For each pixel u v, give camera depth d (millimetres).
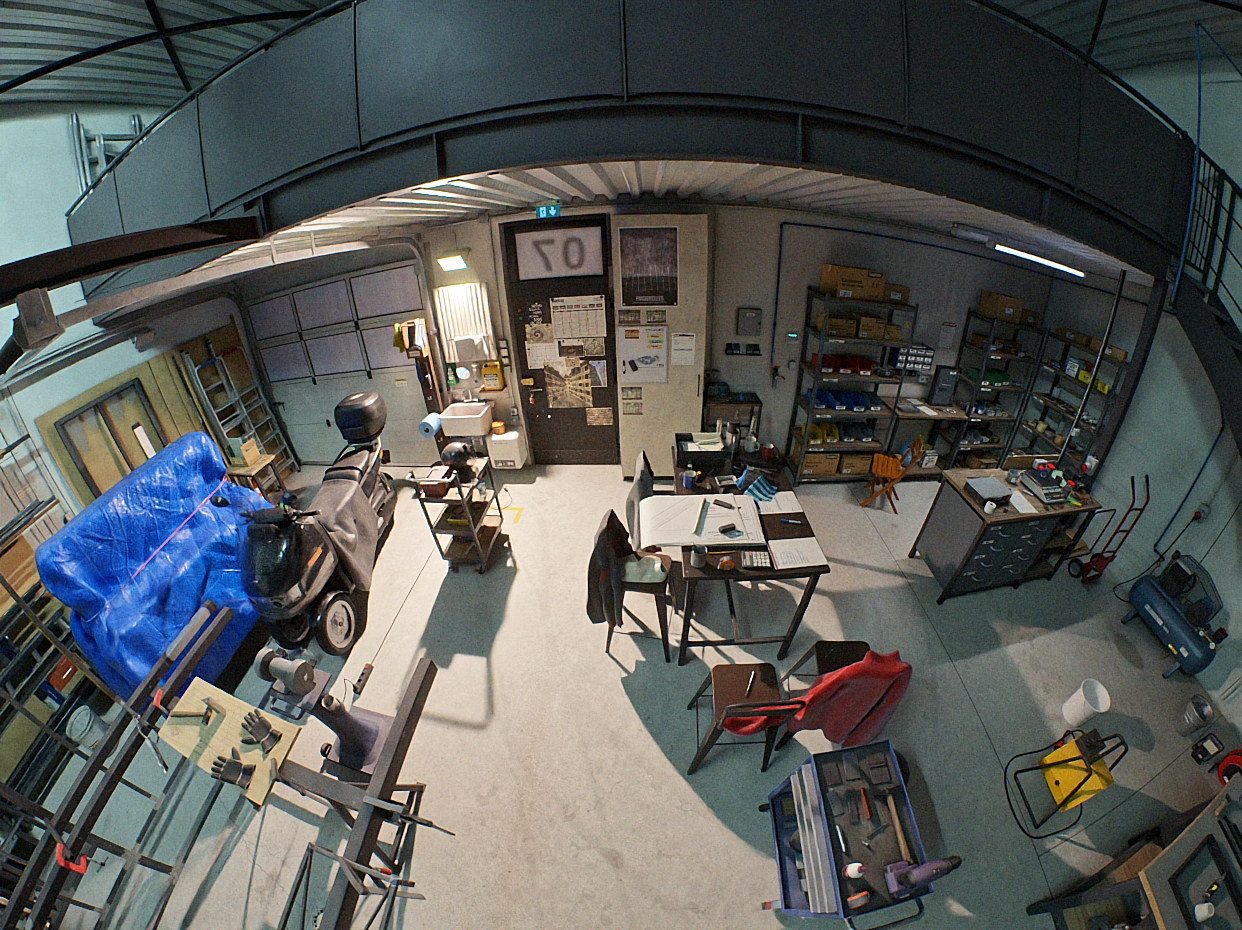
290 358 3958
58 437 1458
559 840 1452
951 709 1782
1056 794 954
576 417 4293
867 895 651
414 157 1449
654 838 1460
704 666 2380
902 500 3720
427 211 2569
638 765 1825
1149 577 1648
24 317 401
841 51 1072
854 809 948
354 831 795
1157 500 1795
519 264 3499
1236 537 939
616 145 1439
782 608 2737
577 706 2162
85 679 1278
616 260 3140
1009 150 1135
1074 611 2081
